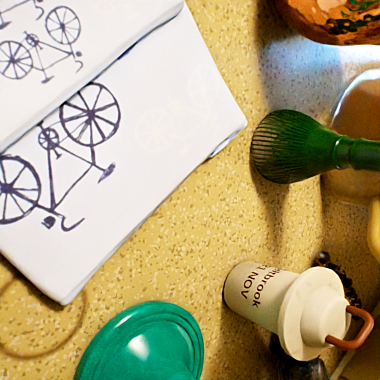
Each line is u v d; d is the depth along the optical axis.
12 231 0.281
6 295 0.294
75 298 0.323
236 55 0.376
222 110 0.360
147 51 0.318
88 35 0.285
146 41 0.317
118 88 0.310
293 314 0.348
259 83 0.396
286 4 0.368
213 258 0.395
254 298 0.380
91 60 0.287
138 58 0.315
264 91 0.401
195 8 0.346
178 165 0.342
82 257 0.309
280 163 0.386
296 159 0.380
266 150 0.388
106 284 0.336
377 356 0.528
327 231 0.488
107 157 0.311
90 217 0.308
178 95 0.333
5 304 0.295
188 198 0.369
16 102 0.264
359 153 0.352
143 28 0.303
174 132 0.336
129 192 0.322
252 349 0.444
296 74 0.422
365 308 0.556
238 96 0.384
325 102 0.453
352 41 0.364
